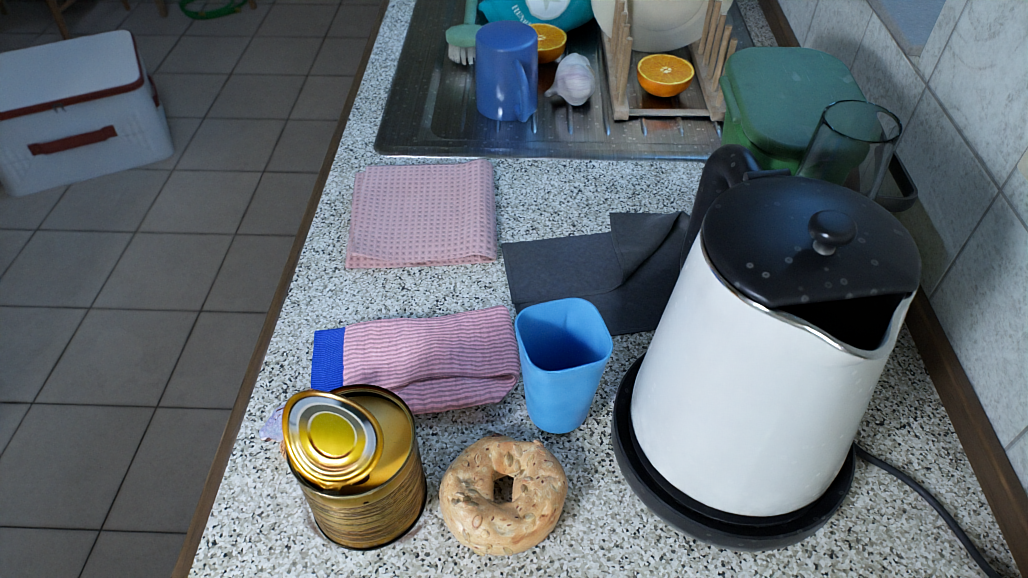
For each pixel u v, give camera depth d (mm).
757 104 587
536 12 1012
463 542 480
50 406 1638
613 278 668
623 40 829
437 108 883
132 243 2022
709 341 403
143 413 1624
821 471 448
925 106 629
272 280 1916
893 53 687
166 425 1601
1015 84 511
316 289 663
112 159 2222
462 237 693
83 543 1412
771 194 411
